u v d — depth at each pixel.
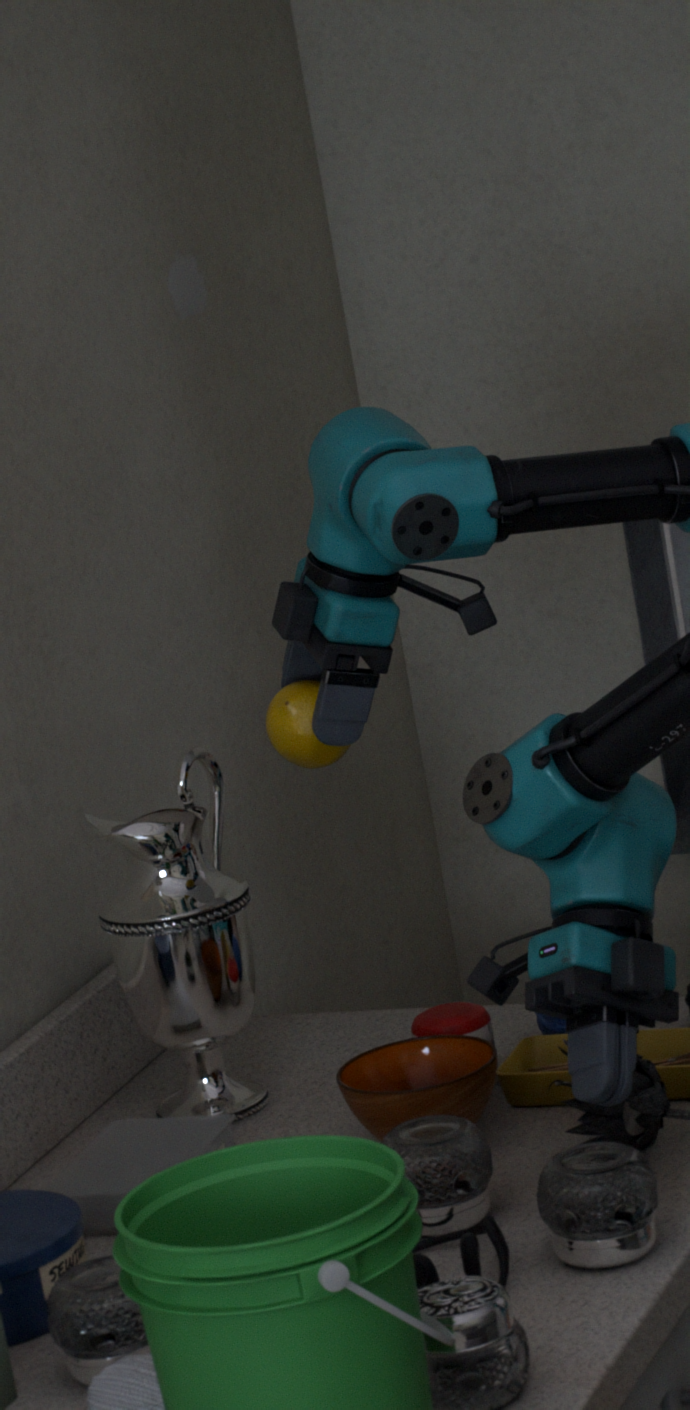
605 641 3.663
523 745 2.521
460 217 3.601
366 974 3.593
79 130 3.164
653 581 3.685
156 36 3.320
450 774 3.762
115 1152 2.878
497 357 3.625
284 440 3.512
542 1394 2.303
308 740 2.748
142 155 3.274
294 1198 2.243
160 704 3.222
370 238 3.640
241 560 3.401
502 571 3.683
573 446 3.621
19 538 3.007
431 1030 2.858
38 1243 2.539
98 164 3.192
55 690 3.044
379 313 3.658
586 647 3.672
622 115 3.516
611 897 2.546
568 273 3.577
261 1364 2.100
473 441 3.658
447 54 3.563
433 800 3.776
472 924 3.797
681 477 2.683
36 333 3.062
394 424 2.693
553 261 3.579
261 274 3.492
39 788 3.005
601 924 2.539
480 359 3.632
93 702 3.105
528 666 3.700
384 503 2.621
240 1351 2.100
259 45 3.529
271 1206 2.245
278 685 3.455
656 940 3.728
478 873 3.779
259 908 3.378
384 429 2.679
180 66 3.362
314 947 3.484
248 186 3.480
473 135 3.575
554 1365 2.343
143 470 3.227
